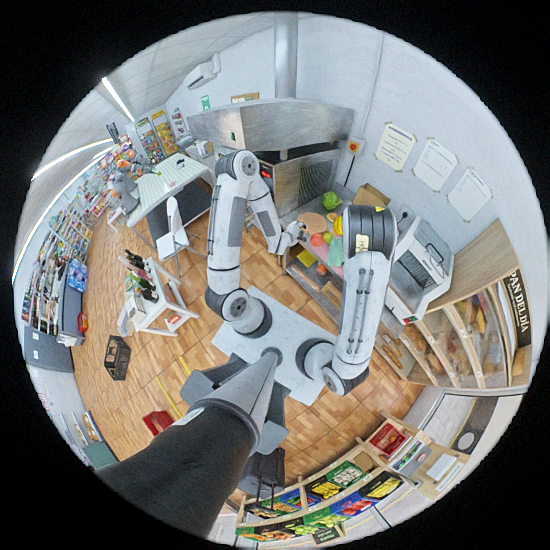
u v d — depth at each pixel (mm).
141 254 2015
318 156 760
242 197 353
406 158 543
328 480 594
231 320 456
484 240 304
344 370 318
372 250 223
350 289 269
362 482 366
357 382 339
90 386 870
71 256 1383
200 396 246
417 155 467
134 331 1508
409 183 651
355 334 280
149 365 1351
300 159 706
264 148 525
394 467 346
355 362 297
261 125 414
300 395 512
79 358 1033
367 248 224
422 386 1206
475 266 348
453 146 220
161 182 1507
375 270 228
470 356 362
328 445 1037
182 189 2322
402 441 701
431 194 561
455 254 602
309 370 475
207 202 2087
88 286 1756
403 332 916
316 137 616
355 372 310
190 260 1937
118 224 2466
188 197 2188
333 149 780
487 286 230
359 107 475
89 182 3036
